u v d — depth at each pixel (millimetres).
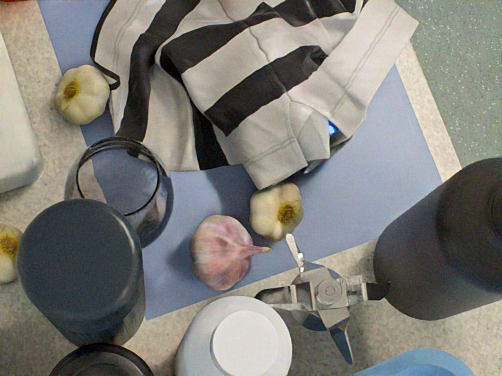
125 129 890
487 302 747
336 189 904
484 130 1853
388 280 848
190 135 881
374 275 892
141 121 888
